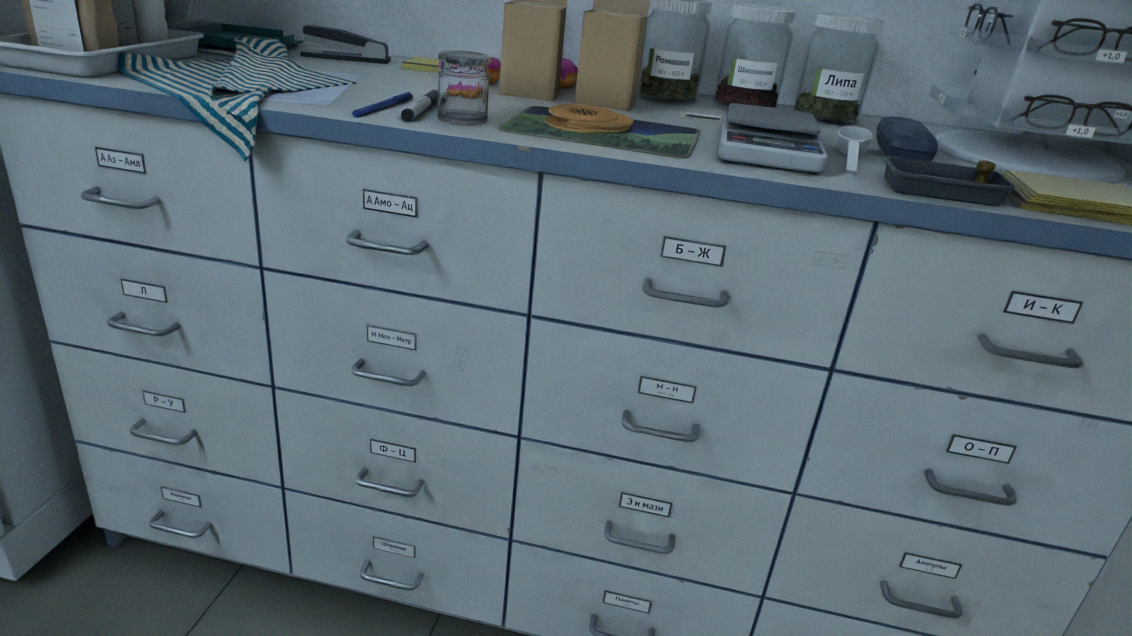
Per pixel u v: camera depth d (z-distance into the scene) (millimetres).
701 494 1084
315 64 1257
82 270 1155
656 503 1106
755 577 1128
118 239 1114
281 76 1109
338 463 1214
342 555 1307
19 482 1306
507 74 1148
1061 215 832
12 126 1068
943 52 1216
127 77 1050
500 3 1333
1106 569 1105
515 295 1009
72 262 1153
